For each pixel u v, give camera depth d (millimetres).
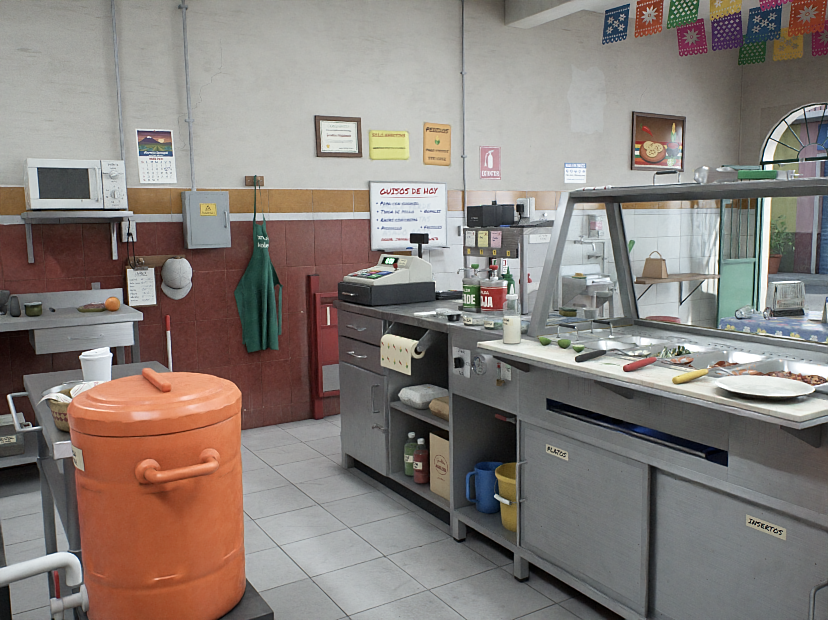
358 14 4973
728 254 7247
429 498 3295
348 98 4993
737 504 1965
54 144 4102
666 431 2106
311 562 2941
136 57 4278
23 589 2769
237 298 4716
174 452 1392
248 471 4022
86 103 4165
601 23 6108
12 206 4018
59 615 1461
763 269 7234
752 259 7080
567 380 2440
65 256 4177
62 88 4096
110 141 4249
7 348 4071
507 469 2990
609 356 2265
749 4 5945
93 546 1433
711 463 1985
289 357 4943
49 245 4130
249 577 2827
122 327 3843
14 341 4086
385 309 3527
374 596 2669
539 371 2558
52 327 3672
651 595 2247
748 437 1883
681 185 2245
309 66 4828
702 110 6857
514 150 5767
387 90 5141
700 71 6791
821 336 3766
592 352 2202
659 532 2201
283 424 4937
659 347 2419
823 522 1735
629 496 2258
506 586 2726
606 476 2335
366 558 2968
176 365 4558
